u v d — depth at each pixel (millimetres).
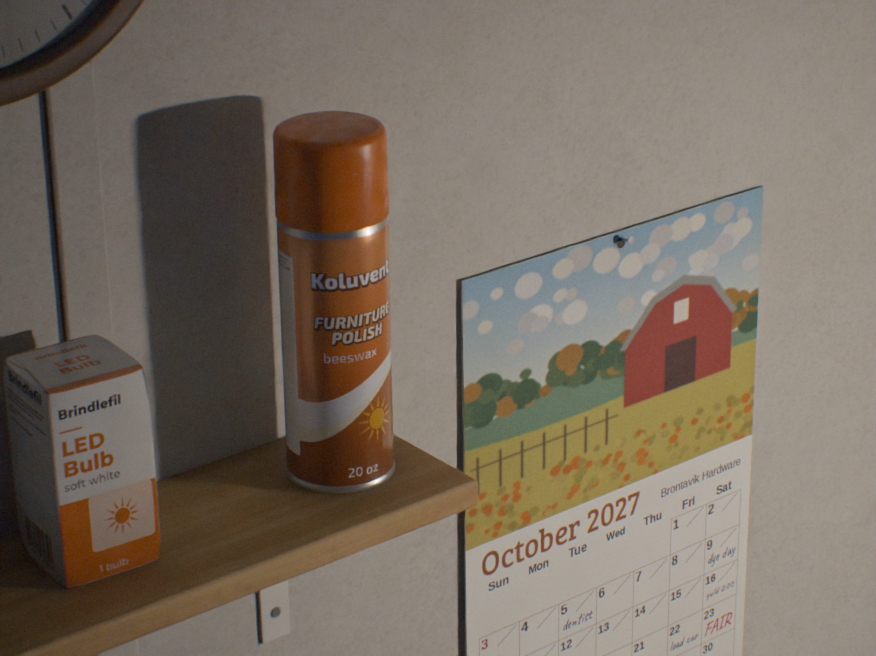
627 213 1482
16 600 1164
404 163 1342
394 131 1329
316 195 1202
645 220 1496
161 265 1248
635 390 1536
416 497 1269
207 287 1274
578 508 1535
